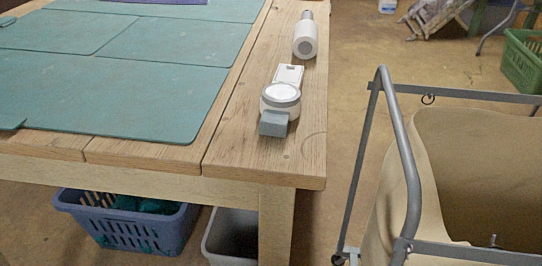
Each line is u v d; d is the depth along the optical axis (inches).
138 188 22.97
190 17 35.74
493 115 32.90
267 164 18.53
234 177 18.68
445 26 127.56
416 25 127.57
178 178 21.91
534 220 39.66
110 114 21.57
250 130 20.89
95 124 20.70
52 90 23.65
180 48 29.61
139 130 20.35
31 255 49.19
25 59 27.23
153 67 26.71
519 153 34.97
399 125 22.88
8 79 24.69
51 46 29.27
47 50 28.63
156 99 23.08
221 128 20.97
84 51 28.66
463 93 32.49
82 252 49.77
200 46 30.05
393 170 31.66
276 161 18.74
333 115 79.23
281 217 22.36
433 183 29.54
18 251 49.64
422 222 29.14
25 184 59.92
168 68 26.64
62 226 53.22
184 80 25.22
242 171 18.35
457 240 43.03
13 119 20.37
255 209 22.62
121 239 49.66
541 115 81.59
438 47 111.92
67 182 23.59
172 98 23.23
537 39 119.80
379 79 31.99
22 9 36.82
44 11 36.05
